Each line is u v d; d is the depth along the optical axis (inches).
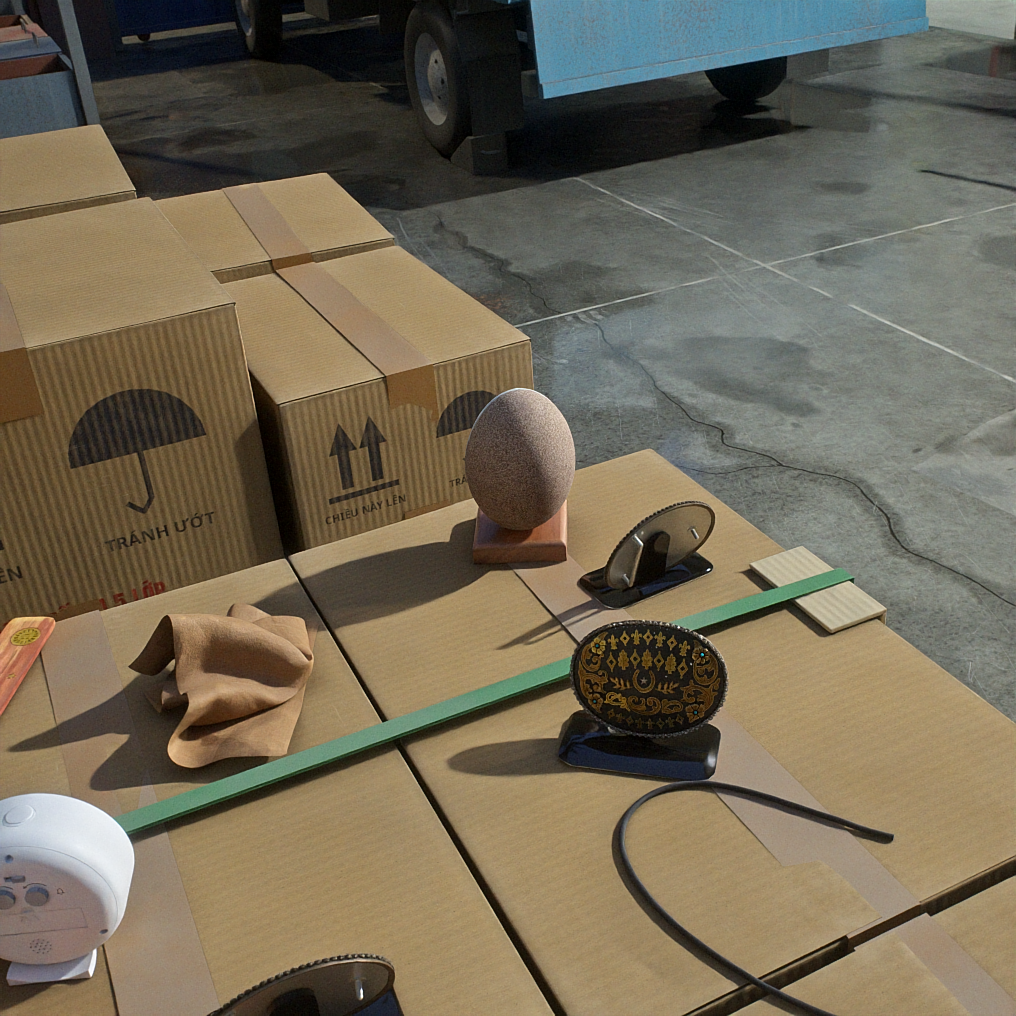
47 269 45.84
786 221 145.73
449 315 49.71
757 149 174.57
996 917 25.40
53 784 30.91
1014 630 74.72
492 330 47.99
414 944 25.81
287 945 26.02
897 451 95.16
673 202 155.51
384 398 45.22
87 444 41.39
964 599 77.82
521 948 25.99
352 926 26.34
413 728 31.06
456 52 168.33
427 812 29.16
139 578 44.39
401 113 211.22
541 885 26.95
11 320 41.31
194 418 42.62
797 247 137.51
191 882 27.74
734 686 32.33
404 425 46.08
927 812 28.07
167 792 30.36
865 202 149.88
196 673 32.64
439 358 45.97
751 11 154.12
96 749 31.96
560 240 145.60
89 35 281.44
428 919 26.36
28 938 25.17
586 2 144.79
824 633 34.07
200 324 41.26
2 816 24.84
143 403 41.59
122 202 53.38
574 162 175.54
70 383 40.24
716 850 27.45
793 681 32.34
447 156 183.60
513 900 26.65
